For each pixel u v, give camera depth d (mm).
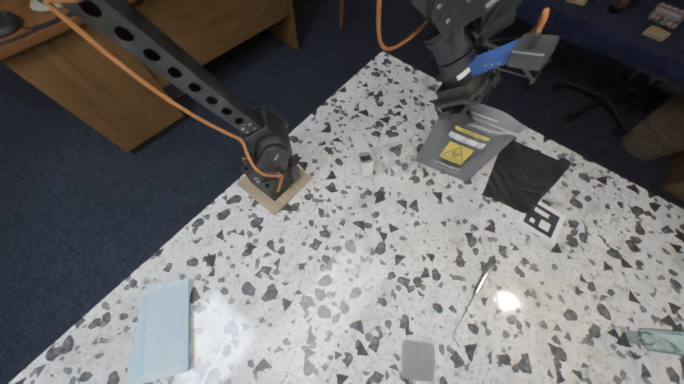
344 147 672
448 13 308
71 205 1444
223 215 583
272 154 451
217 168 1569
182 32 1358
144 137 1554
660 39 1161
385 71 799
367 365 466
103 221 1409
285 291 517
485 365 470
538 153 676
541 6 1281
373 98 749
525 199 610
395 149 673
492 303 516
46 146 1609
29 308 1217
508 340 489
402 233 575
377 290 522
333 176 633
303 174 623
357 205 601
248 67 1956
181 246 551
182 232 564
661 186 1578
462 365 470
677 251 572
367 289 522
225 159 1598
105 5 224
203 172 1555
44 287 1258
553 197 623
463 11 311
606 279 542
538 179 640
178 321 478
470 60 380
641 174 1623
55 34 989
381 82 778
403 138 689
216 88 338
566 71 2020
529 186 628
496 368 469
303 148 667
